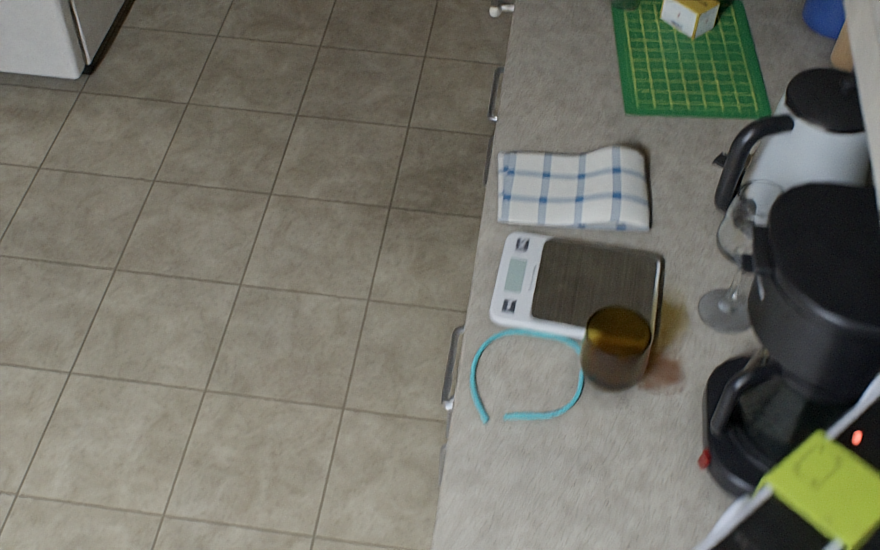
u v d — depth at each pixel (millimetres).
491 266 1488
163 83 3146
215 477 2308
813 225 1087
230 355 2516
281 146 2977
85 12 3014
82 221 2788
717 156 1575
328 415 2412
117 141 2985
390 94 3123
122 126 3025
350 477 2311
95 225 2780
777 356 1099
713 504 1254
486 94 3126
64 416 2404
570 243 1492
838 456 796
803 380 1093
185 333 2557
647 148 1644
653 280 1450
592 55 1789
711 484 1271
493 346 1399
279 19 3349
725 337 1411
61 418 2401
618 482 1271
